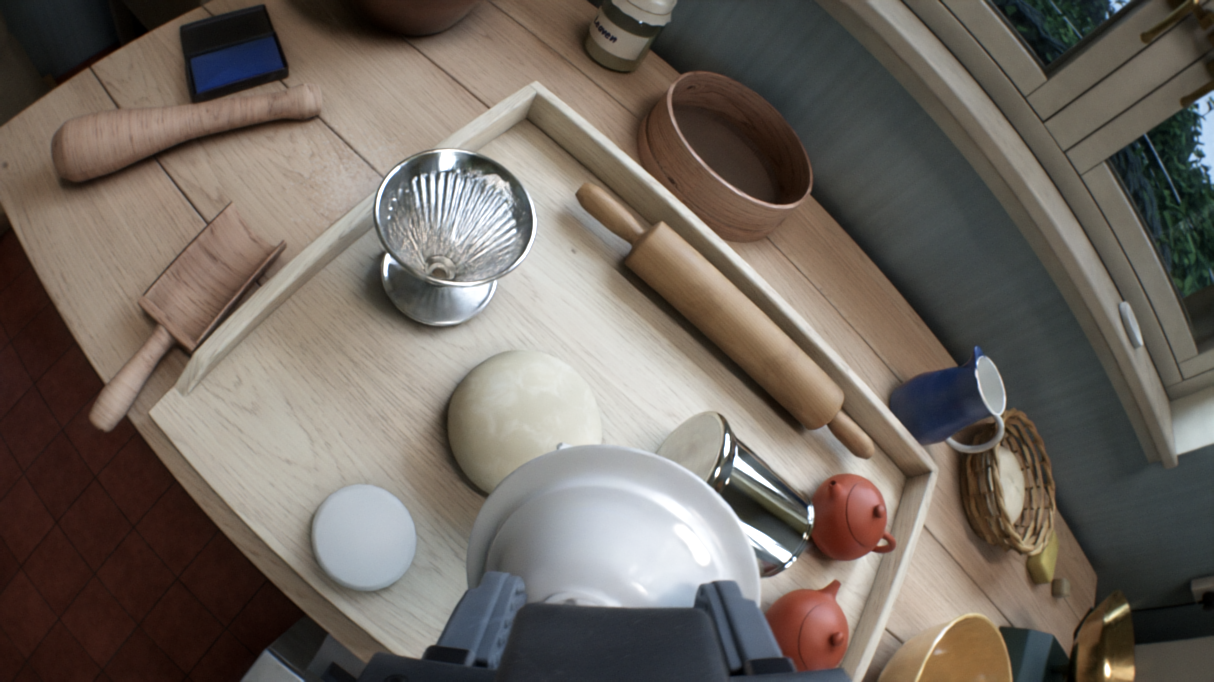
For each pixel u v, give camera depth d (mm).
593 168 547
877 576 519
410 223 388
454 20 546
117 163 333
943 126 577
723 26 659
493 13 623
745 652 105
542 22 654
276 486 329
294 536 322
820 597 423
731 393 525
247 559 904
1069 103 529
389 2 464
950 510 648
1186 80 384
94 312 313
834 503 472
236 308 374
